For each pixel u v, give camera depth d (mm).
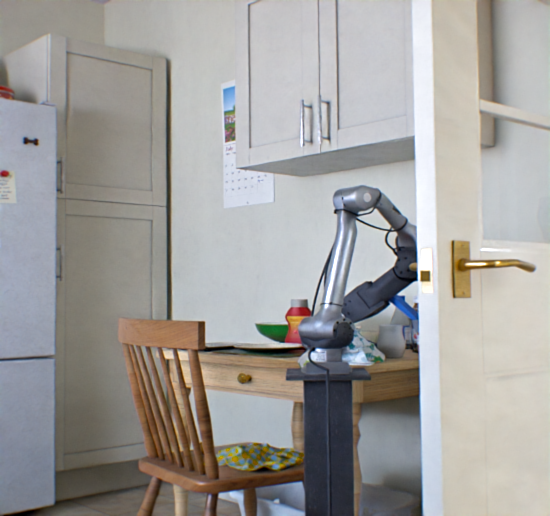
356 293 2019
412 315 1980
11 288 2957
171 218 3588
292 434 2823
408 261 1910
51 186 3082
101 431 3302
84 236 3299
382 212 1880
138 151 3490
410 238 1910
